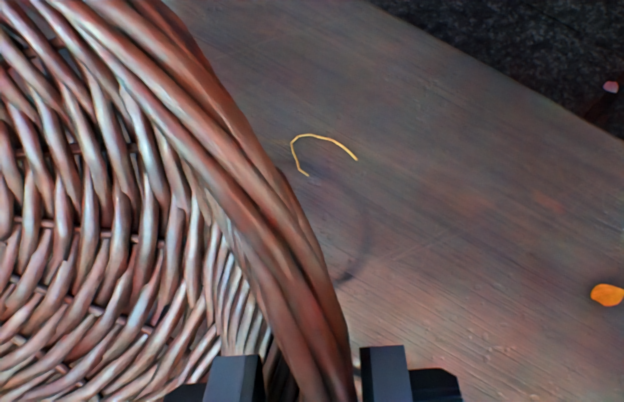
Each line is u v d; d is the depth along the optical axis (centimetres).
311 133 60.8
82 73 26.4
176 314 28.9
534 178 60.5
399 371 21.6
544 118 61.5
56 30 25.6
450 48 62.4
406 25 62.8
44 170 27.4
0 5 25.7
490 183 60.3
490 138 61.0
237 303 25.6
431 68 62.1
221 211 24.2
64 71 26.1
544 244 59.4
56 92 26.6
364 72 61.9
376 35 62.6
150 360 29.5
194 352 28.5
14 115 27.0
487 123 61.3
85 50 25.8
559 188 60.3
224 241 26.7
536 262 59.1
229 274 26.4
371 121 61.1
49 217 28.5
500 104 61.6
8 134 27.2
